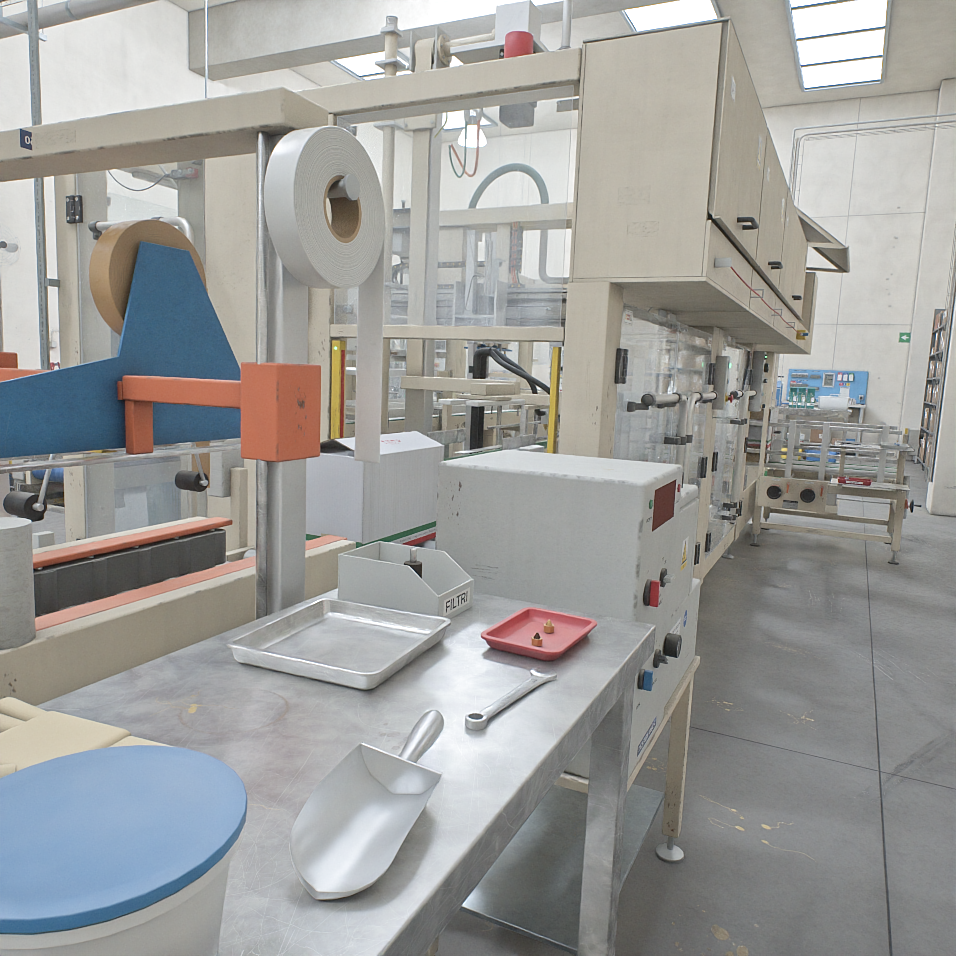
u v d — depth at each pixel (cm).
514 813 62.8
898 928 170.4
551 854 163.9
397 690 81.6
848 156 1305.8
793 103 1328.0
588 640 99.3
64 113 924.8
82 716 72.8
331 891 49.7
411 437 210.4
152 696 77.7
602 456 214.9
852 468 553.2
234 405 114.0
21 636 95.0
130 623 109.5
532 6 262.3
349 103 235.0
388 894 49.9
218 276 265.5
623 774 105.3
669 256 198.5
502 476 129.3
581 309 209.3
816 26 1037.3
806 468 566.4
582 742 78.9
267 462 110.7
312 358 251.4
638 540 120.1
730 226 215.3
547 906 147.9
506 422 466.8
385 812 58.6
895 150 1274.6
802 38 1071.5
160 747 49.7
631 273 203.3
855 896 180.5
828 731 265.9
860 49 1102.6
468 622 104.5
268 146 104.6
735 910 174.0
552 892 151.9
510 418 471.6
